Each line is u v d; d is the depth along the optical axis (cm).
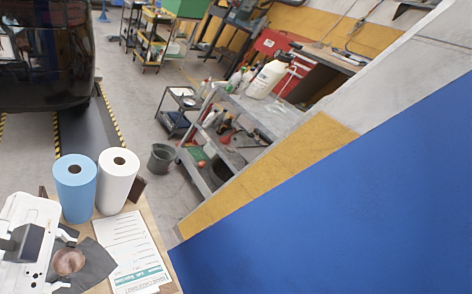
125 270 57.0
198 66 423.2
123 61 398.3
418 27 42.8
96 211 69.3
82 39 138.7
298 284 38.4
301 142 66.5
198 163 179.4
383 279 27.5
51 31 122.5
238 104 127.1
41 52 129.1
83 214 58.9
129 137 236.9
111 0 746.4
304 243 36.6
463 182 21.1
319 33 280.8
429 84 42.3
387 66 47.4
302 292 37.9
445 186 22.2
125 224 66.6
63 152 201.5
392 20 218.7
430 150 22.8
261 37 312.5
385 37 225.3
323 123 60.3
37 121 239.4
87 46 145.5
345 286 31.6
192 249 72.8
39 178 182.8
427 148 23.0
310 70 248.9
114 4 730.2
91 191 49.8
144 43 493.2
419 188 23.8
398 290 26.3
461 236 21.6
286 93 278.2
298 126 66.8
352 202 29.7
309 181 34.7
